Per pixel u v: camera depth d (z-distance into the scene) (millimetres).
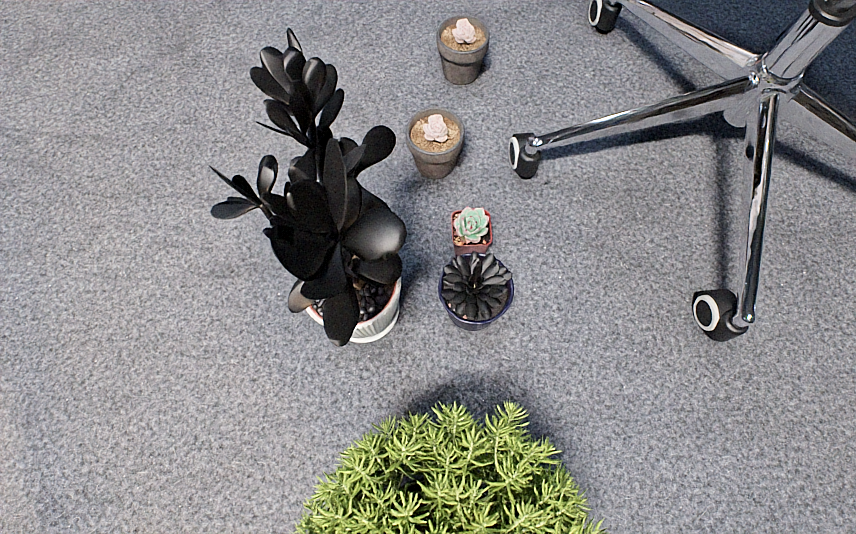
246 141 766
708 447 595
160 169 743
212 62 831
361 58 839
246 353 633
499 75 829
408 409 608
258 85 343
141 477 572
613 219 721
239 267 681
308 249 305
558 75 831
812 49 544
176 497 564
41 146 756
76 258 682
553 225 715
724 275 687
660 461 588
